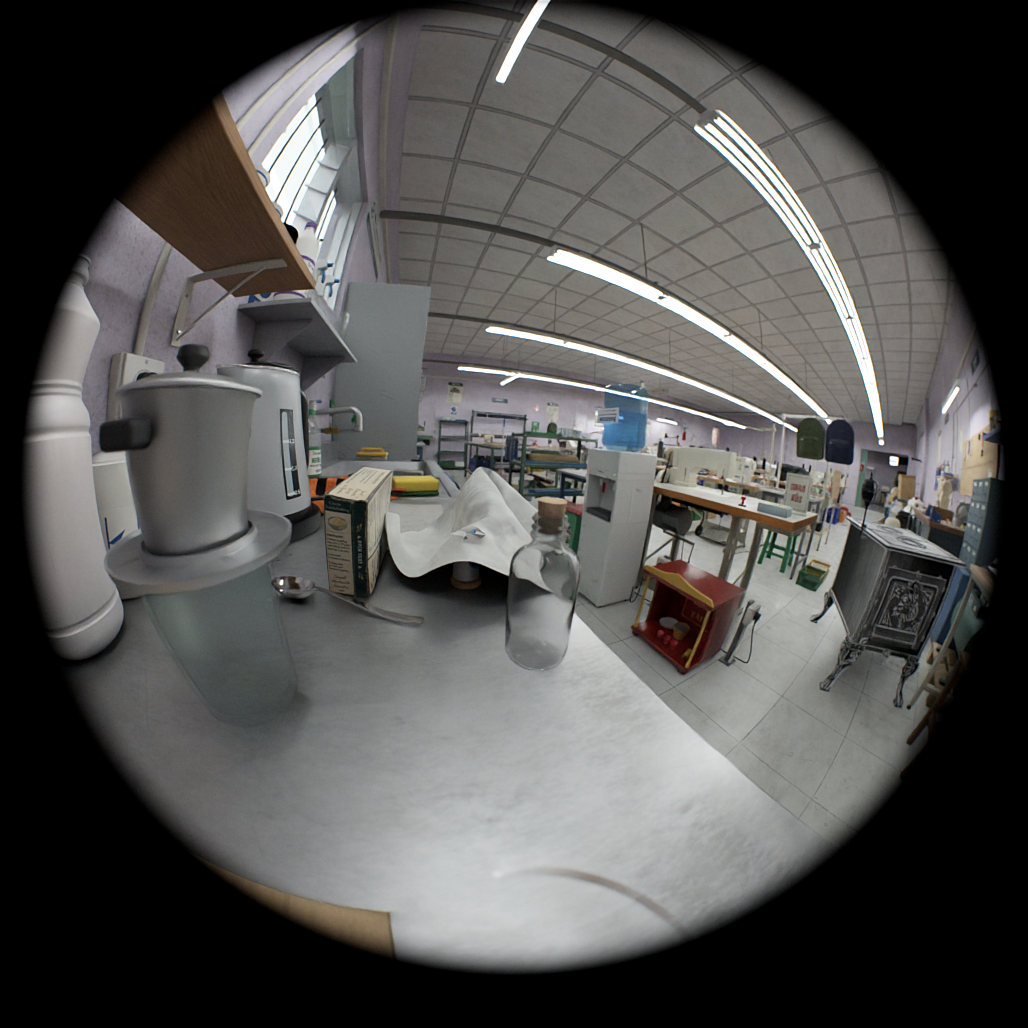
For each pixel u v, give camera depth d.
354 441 1.325
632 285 2.087
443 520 0.359
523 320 5.104
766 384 6.070
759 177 0.548
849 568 0.890
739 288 2.550
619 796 0.068
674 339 4.915
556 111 0.858
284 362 0.671
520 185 1.700
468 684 0.135
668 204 1.607
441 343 6.705
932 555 0.318
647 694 0.125
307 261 0.421
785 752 0.450
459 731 0.103
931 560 0.327
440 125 0.981
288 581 0.194
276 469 0.271
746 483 2.442
